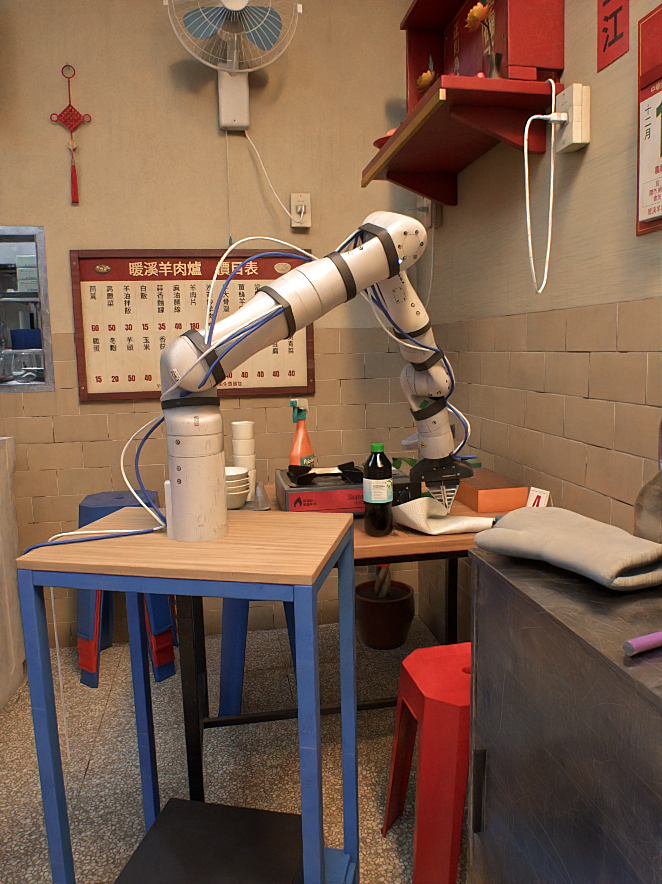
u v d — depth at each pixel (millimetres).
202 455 1028
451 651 1484
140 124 2372
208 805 1286
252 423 1763
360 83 2492
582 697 688
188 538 1043
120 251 2396
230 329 1013
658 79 1121
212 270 2475
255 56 2411
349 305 2598
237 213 2476
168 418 1036
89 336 2427
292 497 1542
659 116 1127
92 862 1454
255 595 902
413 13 2043
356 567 2748
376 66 2494
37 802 1660
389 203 2573
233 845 1176
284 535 1070
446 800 1271
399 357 2662
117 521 1182
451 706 1263
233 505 1647
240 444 1754
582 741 691
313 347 2570
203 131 2414
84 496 2512
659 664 602
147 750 1337
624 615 716
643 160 1179
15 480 2459
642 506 859
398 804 1572
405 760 1559
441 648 1500
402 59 2508
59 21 2277
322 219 2535
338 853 1282
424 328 1244
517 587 814
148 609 2254
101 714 2081
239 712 2015
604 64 1311
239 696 2013
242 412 2579
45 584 967
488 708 946
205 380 998
